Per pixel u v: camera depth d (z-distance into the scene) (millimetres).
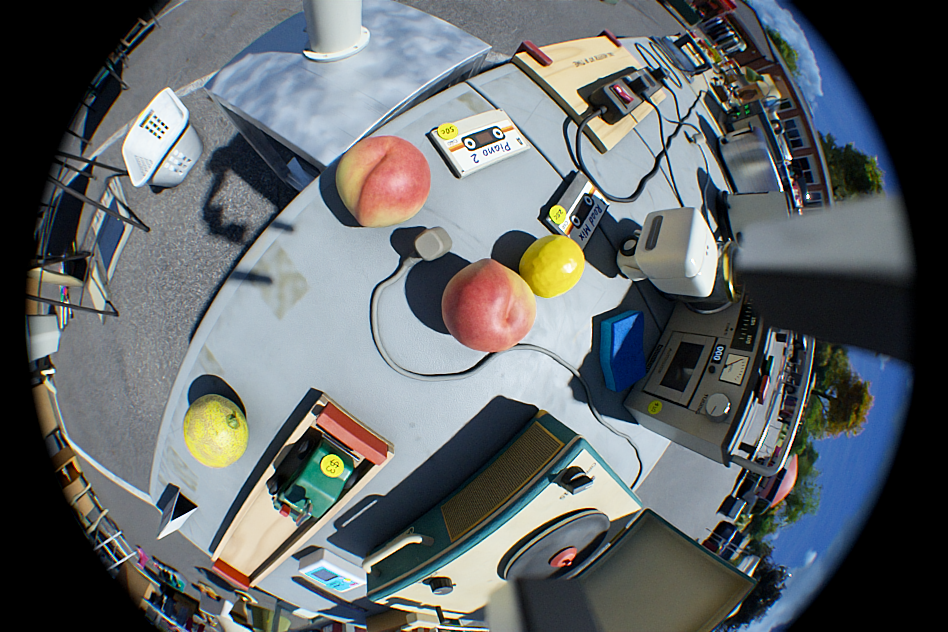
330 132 279
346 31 210
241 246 745
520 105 267
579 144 278
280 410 214
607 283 319
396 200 176
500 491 222
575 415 319
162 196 536
